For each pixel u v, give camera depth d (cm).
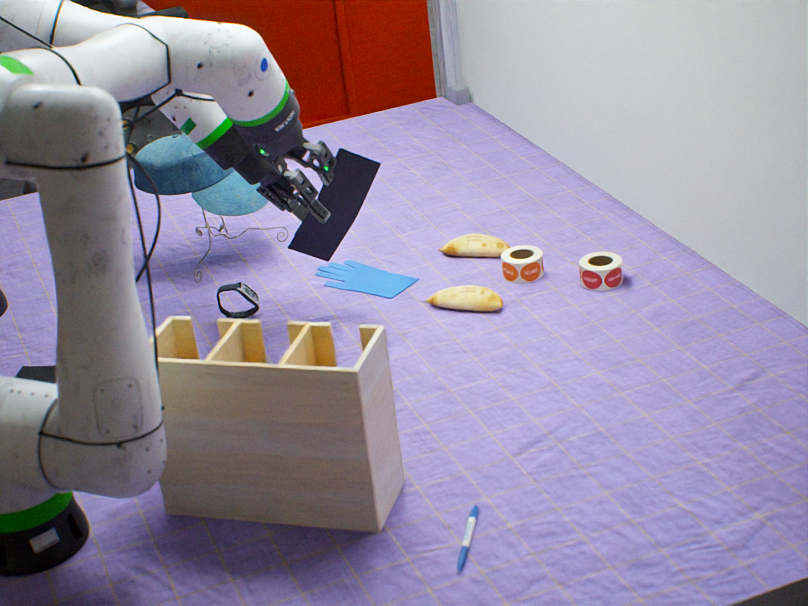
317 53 502.6
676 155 254.3
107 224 170.0
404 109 338.5
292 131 220.5
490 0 312.0
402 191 295.6
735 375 219.5
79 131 165.2
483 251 263.1
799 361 221.2
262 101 209.9
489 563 185.6
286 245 278.2
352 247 274.3
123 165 170.9
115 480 179.4
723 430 206.8
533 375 225.8
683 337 231.3
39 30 236.6
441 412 219.0
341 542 192.8
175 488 200.1
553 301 246.7
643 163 266.6
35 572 193.7
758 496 192.2
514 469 203.7
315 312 252.3
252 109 210.4
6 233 297.8
